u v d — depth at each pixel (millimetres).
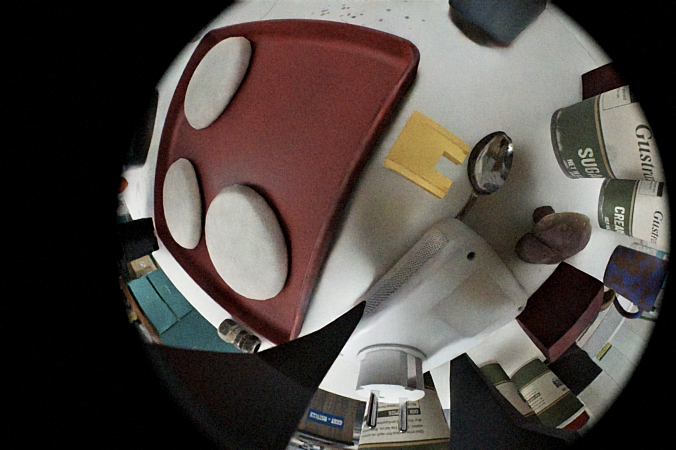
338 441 561
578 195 92
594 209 95
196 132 64
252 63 56
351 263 101
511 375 157
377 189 90
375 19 57
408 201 92
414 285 59
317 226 89
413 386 55
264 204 78
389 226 96
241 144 73
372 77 68
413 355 72
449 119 80
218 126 67
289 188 83
